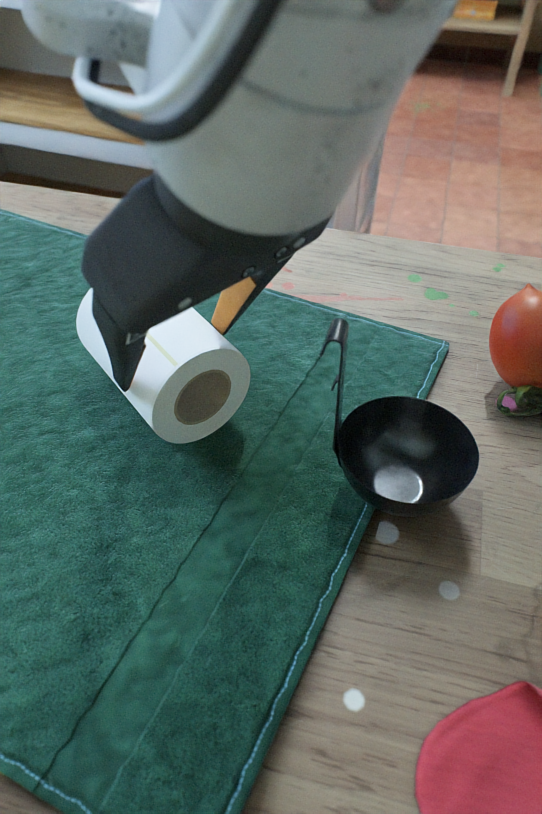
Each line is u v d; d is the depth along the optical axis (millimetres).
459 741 283
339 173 181
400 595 335
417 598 334
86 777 270
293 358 461
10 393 434
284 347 470
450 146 2777
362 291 528
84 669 302
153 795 266
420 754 280
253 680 299
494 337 417
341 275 545
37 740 280
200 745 279
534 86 3292
